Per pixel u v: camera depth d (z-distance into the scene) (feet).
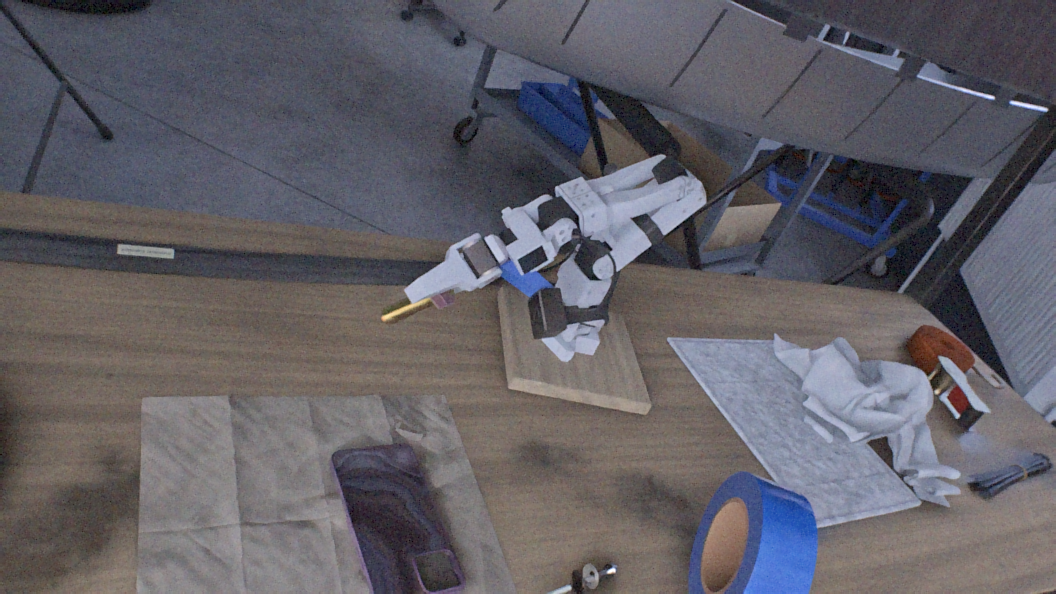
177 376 2.190
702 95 3.639
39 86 7.362
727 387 3.171
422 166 8.944
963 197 9.411
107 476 1.866
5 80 7.234
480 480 2.291
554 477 2.413
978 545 2.946
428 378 2.570
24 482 1.778
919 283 4.781
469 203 8.634
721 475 2.721
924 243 11.113
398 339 2.675
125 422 2.006
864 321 4.245
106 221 2.614
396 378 2.513
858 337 4.051
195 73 8.745
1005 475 3.351
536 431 2.554
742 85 3.636
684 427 2.868
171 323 2.346
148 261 2.504
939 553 2.818
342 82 10.043
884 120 4.093
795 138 4.081
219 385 2.220
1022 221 7.733
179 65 8.759
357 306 2.739
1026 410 4.083
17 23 6.248
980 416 3.604
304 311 2.613
